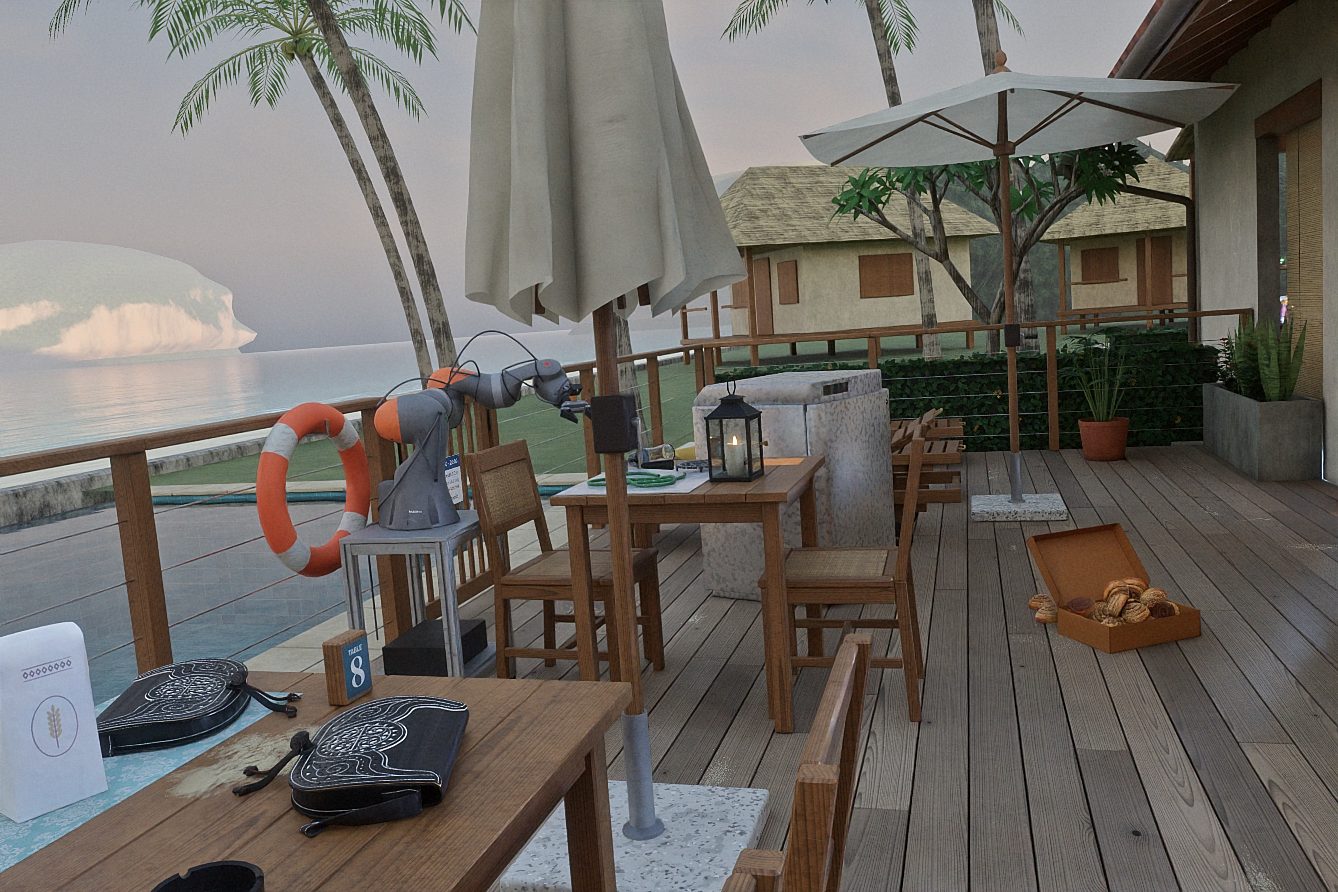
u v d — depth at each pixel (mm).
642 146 2100
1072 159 8700
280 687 1600
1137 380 8499
